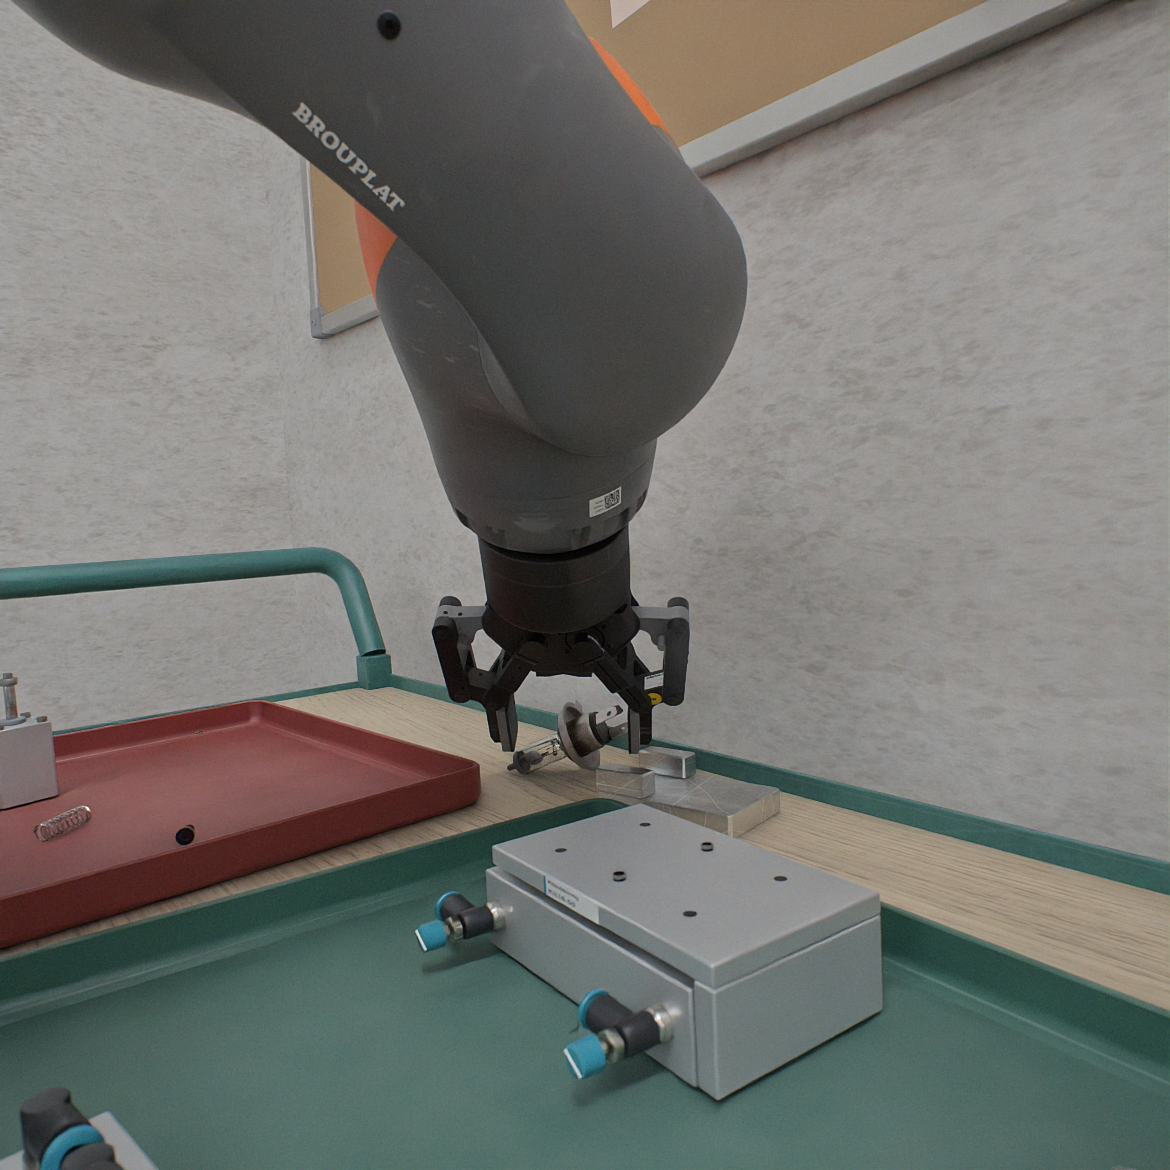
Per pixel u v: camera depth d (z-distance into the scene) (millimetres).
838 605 537
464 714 736
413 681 832
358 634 869
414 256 321
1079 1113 232
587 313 291
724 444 594
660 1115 239
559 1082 255
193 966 332
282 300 1142
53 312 1016
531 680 791
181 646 1110
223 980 321
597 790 485
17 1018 302
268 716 712
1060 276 424
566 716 556
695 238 302
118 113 1049
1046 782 451
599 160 270
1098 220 410
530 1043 274
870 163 495
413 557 936
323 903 365
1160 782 411
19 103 990
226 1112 249
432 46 241
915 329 483
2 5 978
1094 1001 255
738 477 587
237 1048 279
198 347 1111
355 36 236
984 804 477
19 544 1004
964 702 480
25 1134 190
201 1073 267
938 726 493
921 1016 278
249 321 1146
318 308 1019
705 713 630
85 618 1046
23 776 537
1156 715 409
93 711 1054
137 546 1077
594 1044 240
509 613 459
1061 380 428
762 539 577
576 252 278
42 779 545
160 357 1085
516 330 290
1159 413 398
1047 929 334
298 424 1138
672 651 495
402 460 936
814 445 540
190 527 1112
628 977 268
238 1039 284
